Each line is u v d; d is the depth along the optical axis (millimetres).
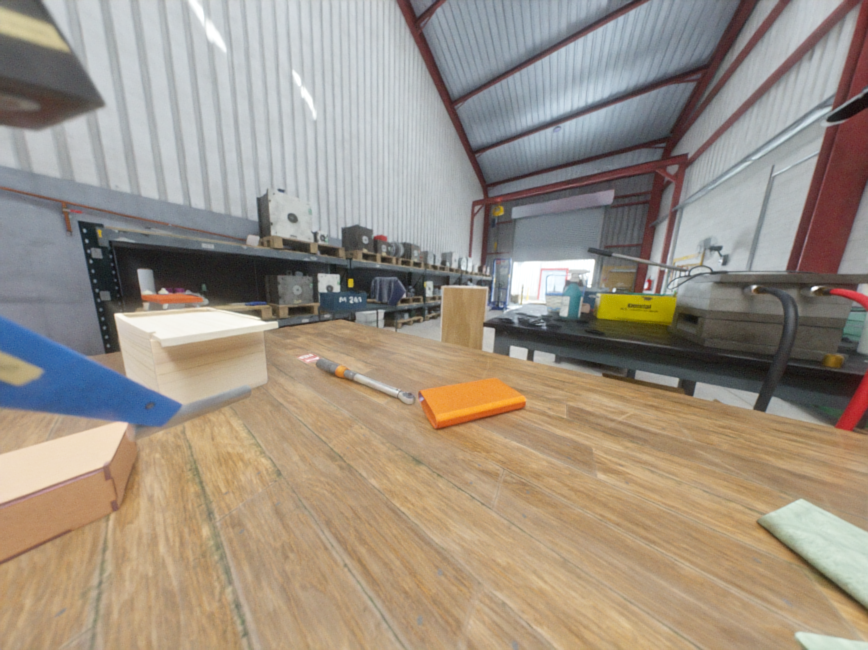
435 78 5566
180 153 2238
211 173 2419
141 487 226
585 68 5089
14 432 297
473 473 255
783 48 3048
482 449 292
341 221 3851
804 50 2679
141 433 117
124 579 157
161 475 240
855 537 196
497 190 9658
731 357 474
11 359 74
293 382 466
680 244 5092
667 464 276
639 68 4941
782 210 2720
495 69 5408
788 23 3021
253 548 178
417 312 5645
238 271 2622
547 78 5407
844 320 450
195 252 2243
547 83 5510
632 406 411
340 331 947
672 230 5409
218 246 2032
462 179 7729
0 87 69
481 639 136
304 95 3139
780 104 2990
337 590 155
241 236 2678
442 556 176
